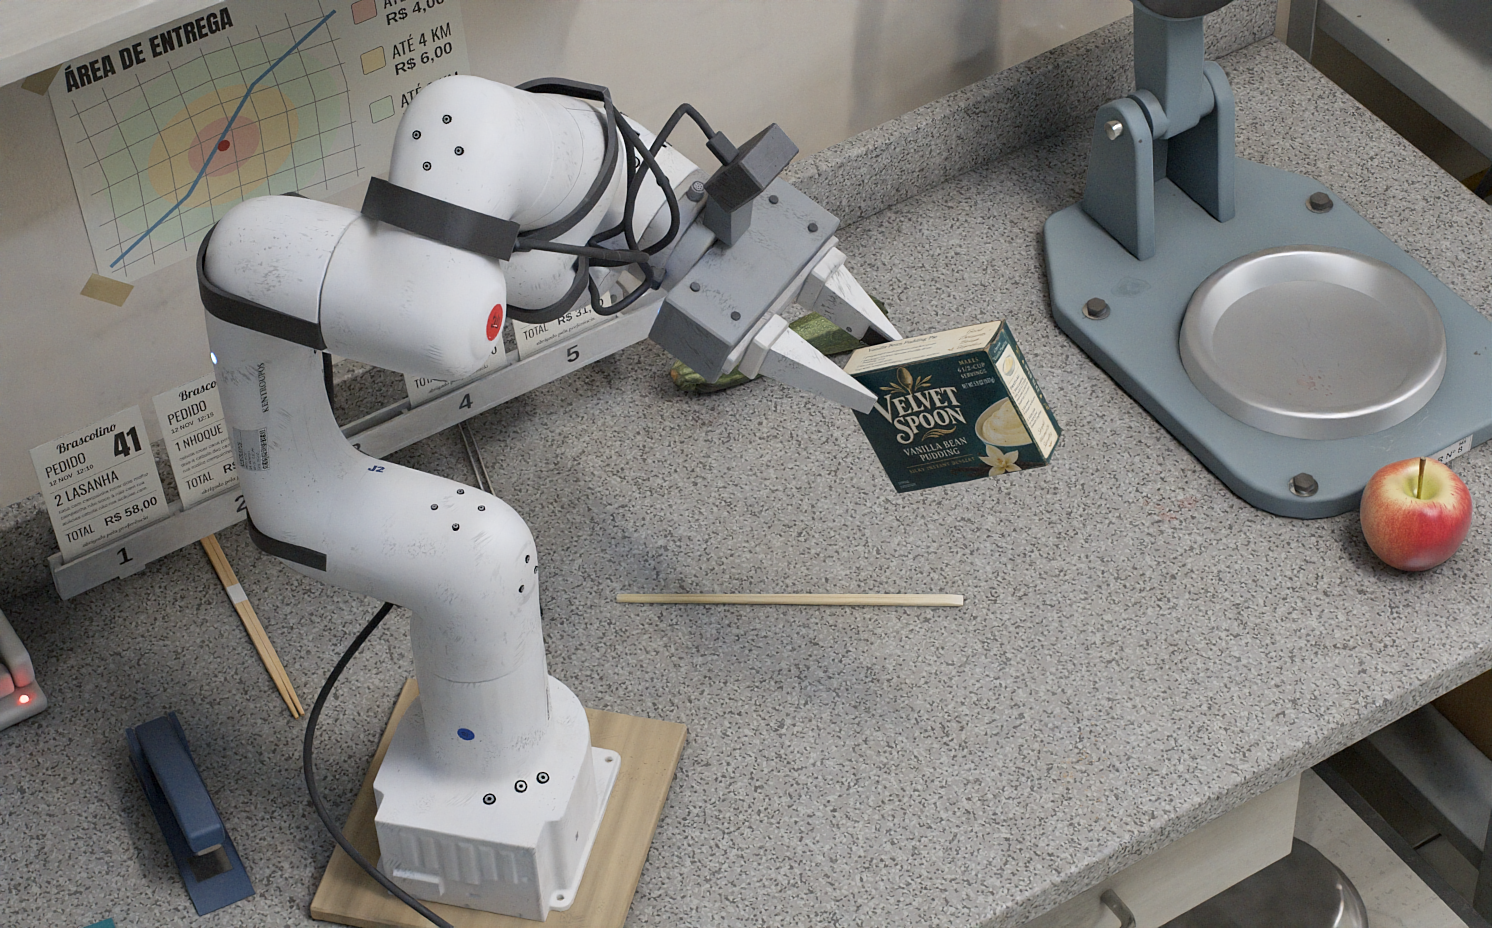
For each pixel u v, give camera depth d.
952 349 1.866
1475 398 2.256
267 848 2.045
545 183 1.740
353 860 2.019
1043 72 2.468
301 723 2.118
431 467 2.285
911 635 2.150
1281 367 2.287
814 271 1.919
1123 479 2.246
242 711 2.128
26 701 2.122
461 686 1.893
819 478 2.260
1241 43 2.580
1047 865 2.007
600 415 2.315
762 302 1.890
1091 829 2.026
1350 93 2.857
